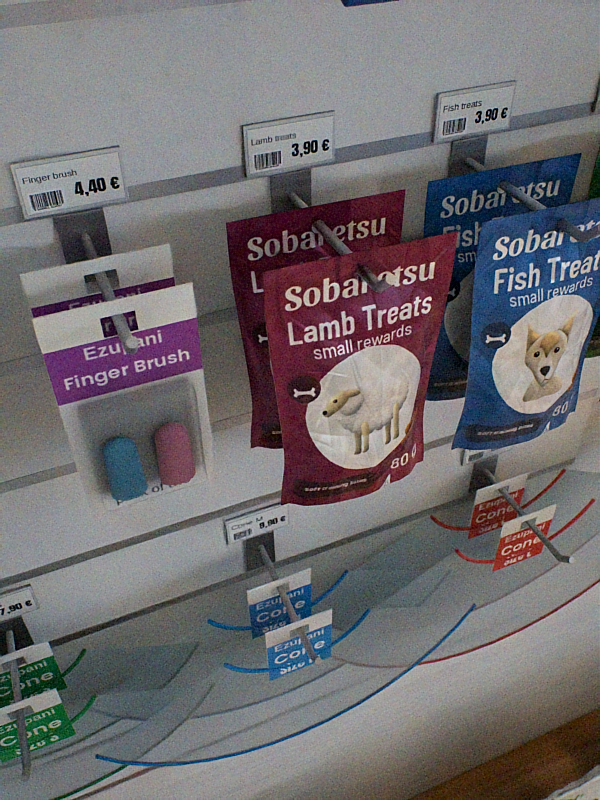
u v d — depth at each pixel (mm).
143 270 410
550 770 1376
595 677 1350
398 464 499
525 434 532
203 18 392
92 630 666
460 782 1362
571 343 497
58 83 384
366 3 315
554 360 497
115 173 420
